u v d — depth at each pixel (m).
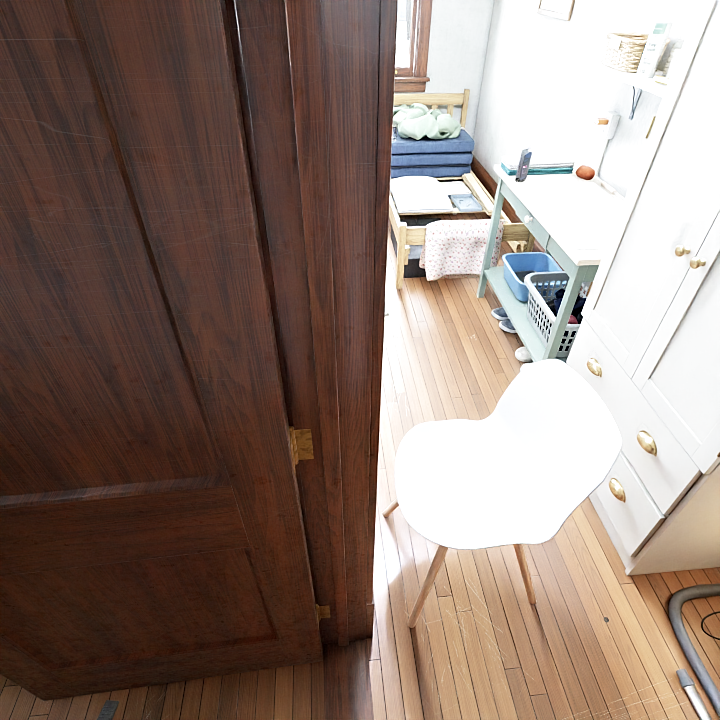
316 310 0.673
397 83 4.198
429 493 1.511
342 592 1.299
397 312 3.046
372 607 1.425
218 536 0.960
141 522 0.893
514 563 1.793
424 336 2.855
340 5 0.456
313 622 1.312
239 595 1.175
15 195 0.497
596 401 1.317
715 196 1.244
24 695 1.467
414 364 2.660
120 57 0.420
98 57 0.418
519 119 3.520
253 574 1.109
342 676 1.506
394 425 2.315
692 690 1.457
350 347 0.740
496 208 2.762
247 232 0.542
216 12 0.408
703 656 1.558
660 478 1.519
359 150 0.546
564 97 2.869
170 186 0.498
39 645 1.218
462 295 3.201
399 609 1.665
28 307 0.584
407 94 4.213
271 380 0.697
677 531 1.554
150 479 0.834
